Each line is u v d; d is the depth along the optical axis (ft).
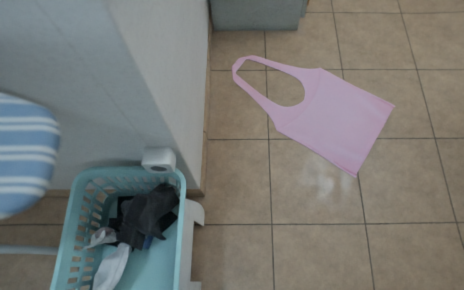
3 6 1.208
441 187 3.820
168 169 2.508
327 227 3.652
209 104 4.309
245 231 3.643
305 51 4.643
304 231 3.637
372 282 3.415
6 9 1.219
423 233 3.610
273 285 3.418
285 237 3.613
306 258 3.522
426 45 4.672
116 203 3.044
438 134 4.099
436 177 3.871
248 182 3.871
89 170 2.653
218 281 3.439
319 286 3.408
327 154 3.989
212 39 4.747
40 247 2.912
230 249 3.568
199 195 3.759
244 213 3.724
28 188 0.898
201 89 3.766
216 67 4.548
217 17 4.559
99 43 1.386
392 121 4.179
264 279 3.442
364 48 4.655
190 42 3.040
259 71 4.513
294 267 3.487
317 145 4.039
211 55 4.632
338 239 3.598
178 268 2.345
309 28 4.812
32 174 0.910
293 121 4.179
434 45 4.671
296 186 3.846
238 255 3.542
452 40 4.704
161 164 2.399
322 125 4.150
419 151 4.008
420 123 4.164
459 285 3.397
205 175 3.850
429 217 3.681
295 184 3.856
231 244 3.589
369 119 4.179
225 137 4.113
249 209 3.742
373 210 3.723
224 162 3.977
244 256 3.538
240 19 4.595
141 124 2.109
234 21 4.631
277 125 4.164
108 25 1.287
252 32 4.792
